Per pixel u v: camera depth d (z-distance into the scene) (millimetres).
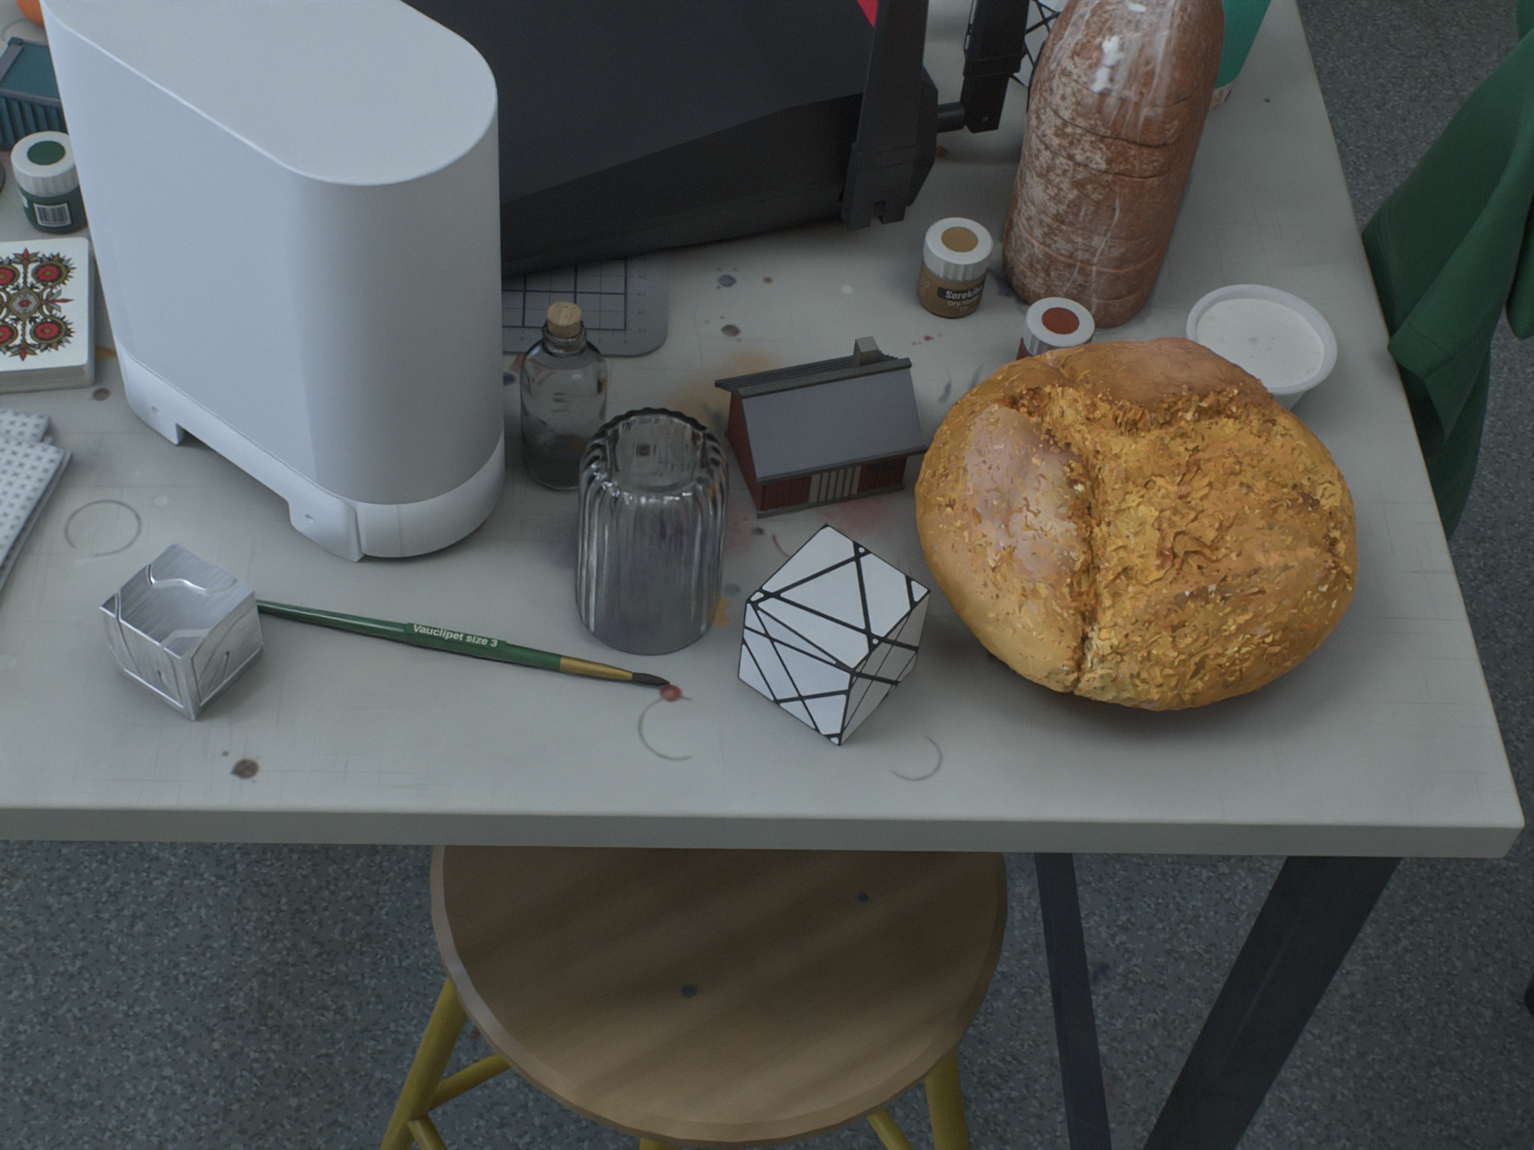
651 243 1146
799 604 962
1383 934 1992
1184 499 967
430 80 880
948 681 1014
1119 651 953
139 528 1034
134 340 1023
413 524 1010
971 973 1217
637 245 1143
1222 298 1128
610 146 1104
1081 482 967
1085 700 1013
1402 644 1046
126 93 886
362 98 871
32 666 983
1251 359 1107
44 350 1075
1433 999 1956
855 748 988
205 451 1065
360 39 892
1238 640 958
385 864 1963
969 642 1028
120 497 1045
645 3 1159
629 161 1097
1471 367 1143
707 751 981
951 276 1131
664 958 1212
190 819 953
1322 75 2728
